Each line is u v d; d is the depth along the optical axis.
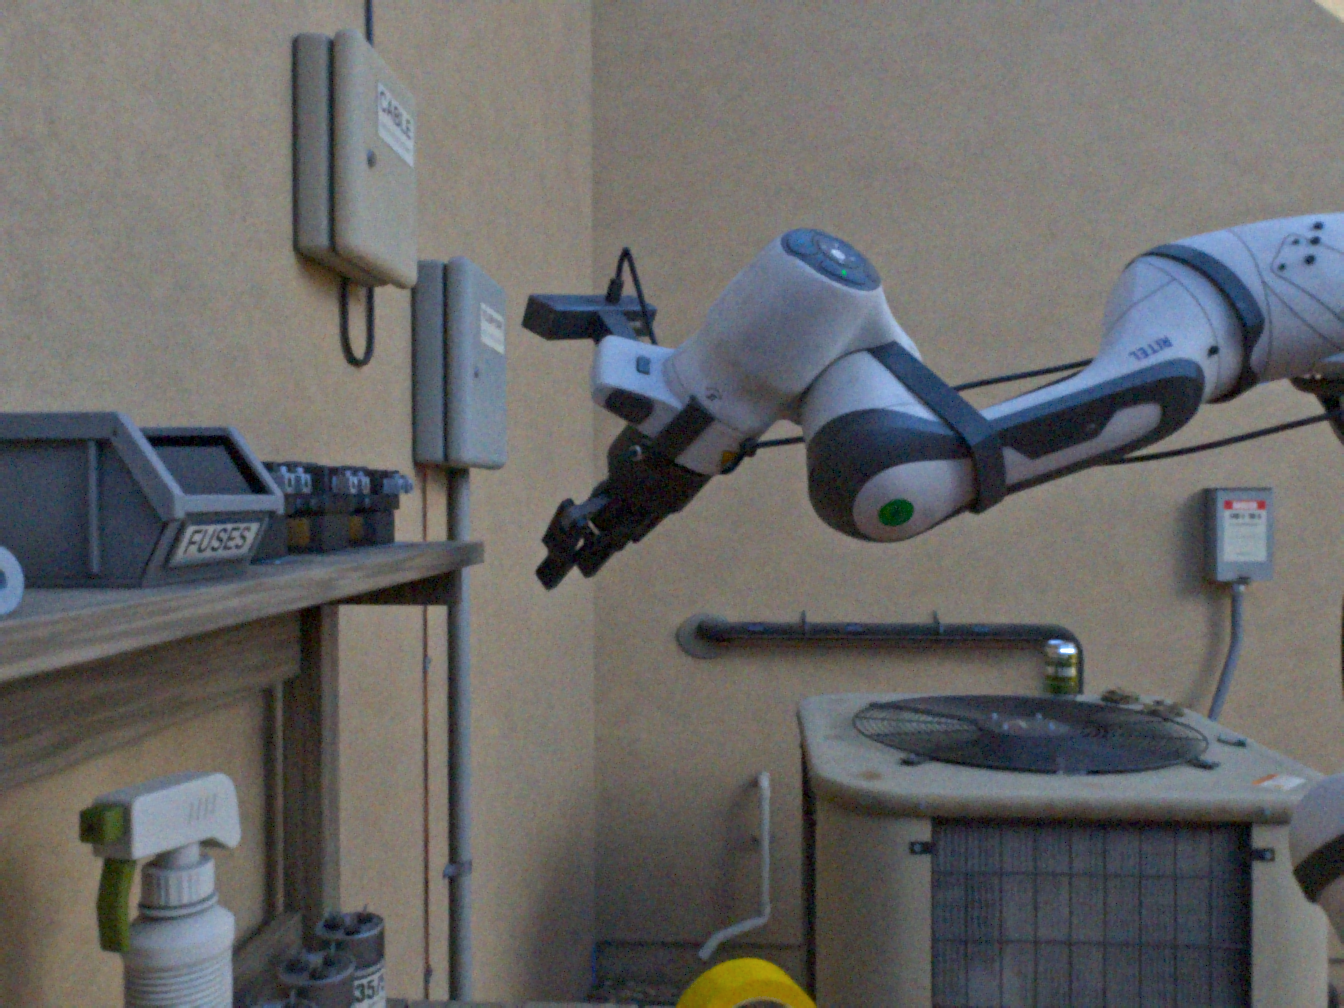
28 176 0.610
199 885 0.554
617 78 2.822
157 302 0.743
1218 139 2.717
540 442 2.116
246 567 0.544
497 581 1.750
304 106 0.960
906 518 0.682
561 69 2.365
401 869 1.263
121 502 0.452
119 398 0.698
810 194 2.789
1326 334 0.690
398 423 1.256
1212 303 0.684
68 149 0.646
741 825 2.812
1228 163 2.715
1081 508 2.746
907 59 2.769
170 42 0.761
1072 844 1.551
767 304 0.687
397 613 1.251
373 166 0.988
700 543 2.815
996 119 2.755
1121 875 1.530
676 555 2.819
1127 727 1.891
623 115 2.821
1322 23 2.697
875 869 1.561
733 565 2.809
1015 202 2.753
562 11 2.380
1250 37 2.710
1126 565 2.739
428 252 1.376
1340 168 2.697
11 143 0.596
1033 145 2.749
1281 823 1.509
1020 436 0.669
